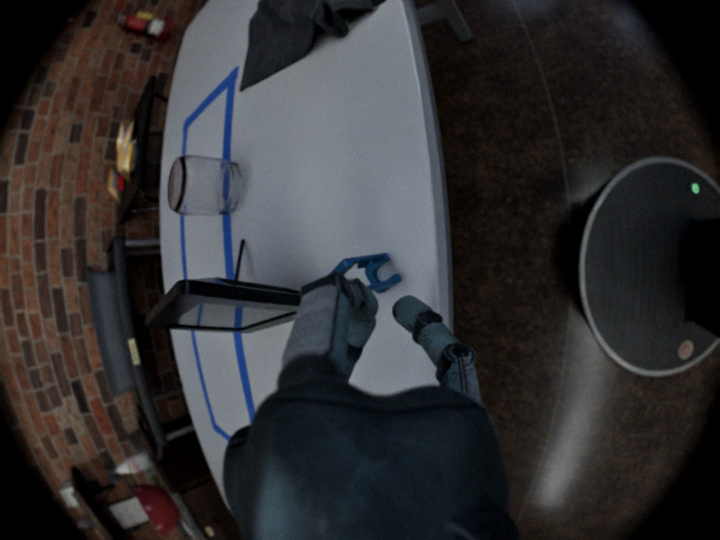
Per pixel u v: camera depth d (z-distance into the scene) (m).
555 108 0.668
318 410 0.058
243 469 0.059
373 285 0.210
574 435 0.700
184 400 1.313
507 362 0.860
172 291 0.188
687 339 0.335
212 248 0.455
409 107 0.222
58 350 0.761
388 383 0.263
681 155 0.417
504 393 0.868
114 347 0.721
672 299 0.367
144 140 0.673
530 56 0.670
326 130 0.279
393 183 0.240
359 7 0.211
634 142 0.524
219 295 0.198
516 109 0.748
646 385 0.544
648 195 0.390
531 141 0.740
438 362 0.142
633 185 0.412
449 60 0.849
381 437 0.055
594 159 0.624
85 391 0.848
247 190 0.374
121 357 0.740
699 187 0.290
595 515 0.582
